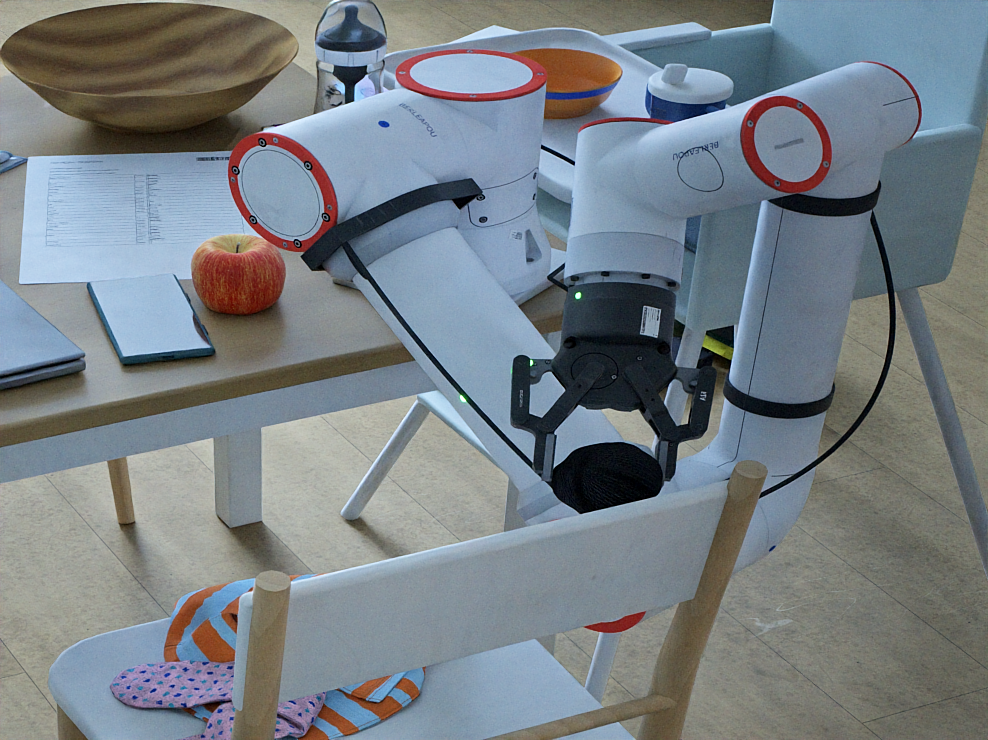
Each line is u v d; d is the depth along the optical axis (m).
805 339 1.710
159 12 2.339
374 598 1.512
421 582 1.518
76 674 1.967
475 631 1.588
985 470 2.970
